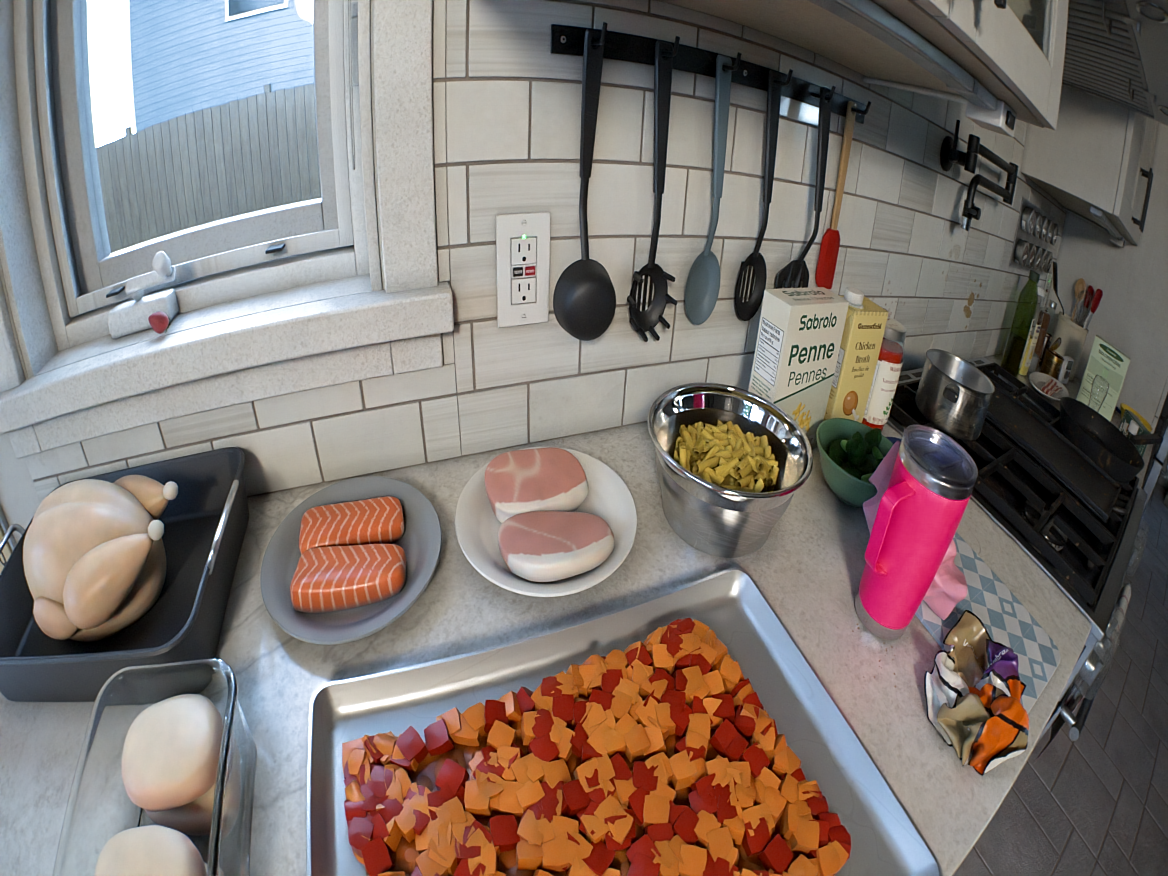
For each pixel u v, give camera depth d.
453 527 0.550
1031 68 0.332
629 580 0.507
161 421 0.458
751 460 0.547
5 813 0.156
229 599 0.424
